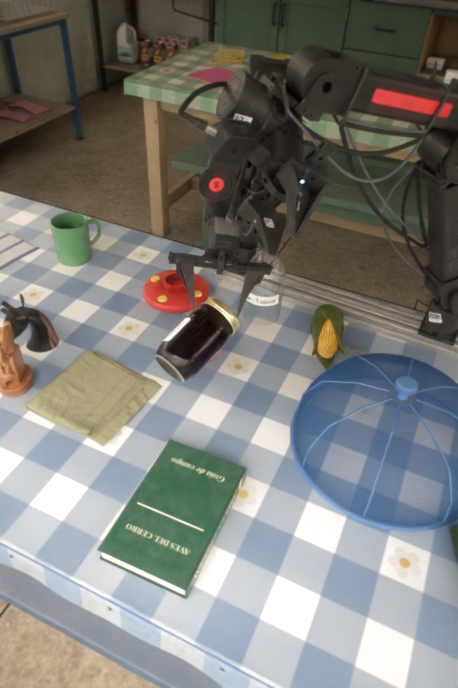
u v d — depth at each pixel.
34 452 0.836
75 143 3.648
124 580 0.693
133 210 2.984
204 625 0.656
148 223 2.884
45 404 0.897
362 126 0.683
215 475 0.787
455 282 0.931
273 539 0.744
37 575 0.735
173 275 1.143
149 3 4.484
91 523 0.750
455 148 0.741
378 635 0.656
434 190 0.826
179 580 0.670
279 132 0.666
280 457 0.848
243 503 0.784
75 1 3.986
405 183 2.665
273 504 0.785
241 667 0.625
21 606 0.969
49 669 1.283
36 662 1.293
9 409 0.899
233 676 0.639
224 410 0.916
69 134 3.761
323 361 1.004
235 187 0.822
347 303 1.109
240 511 0.774
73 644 1.325
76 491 0.787
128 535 0.711
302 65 0.646
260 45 3.725
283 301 1.156
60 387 0.928
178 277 1.148
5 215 1.381
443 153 0.761
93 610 0.713
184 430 0.880
